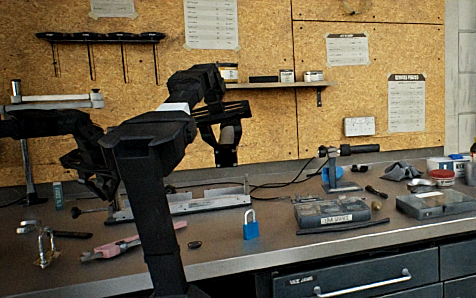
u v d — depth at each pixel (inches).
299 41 67.74
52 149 57.33
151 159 19.07
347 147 56.42
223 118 33.68
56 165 57.72
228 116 33.82
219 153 34.32
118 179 31.69
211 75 30.85
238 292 70.37
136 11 59.00
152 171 19.33
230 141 36.07
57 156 57.64
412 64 75.54
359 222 43.09
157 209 20.27
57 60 56.35
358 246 39.13
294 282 38.69
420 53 75.87
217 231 41.74
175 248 21.85
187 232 41.74
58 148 57.57
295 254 36.98
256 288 38.41
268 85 61.03
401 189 56.14
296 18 67.13
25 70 55.22
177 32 61.18
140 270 33.17
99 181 32.34
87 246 38.81
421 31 75.42
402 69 74.94
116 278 32.03
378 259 41.63
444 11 76.64
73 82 57.29
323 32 68.98
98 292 31.68
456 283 45.45
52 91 56.55
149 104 60.97
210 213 47.94
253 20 64.80
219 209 49.44
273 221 44.31
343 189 55.93
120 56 58.94
